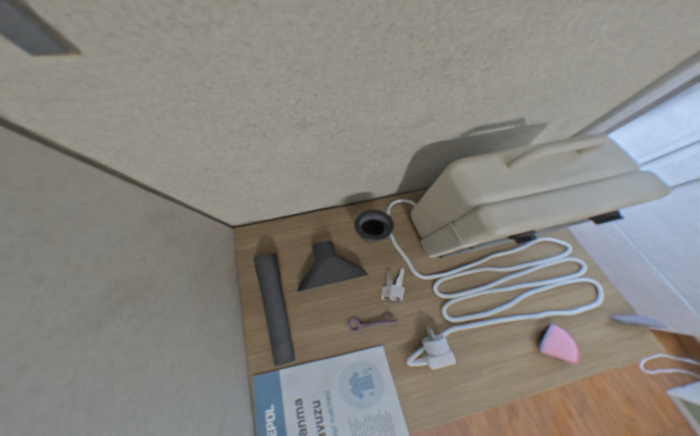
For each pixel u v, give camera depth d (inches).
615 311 16.06
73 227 7.34
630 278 46.16
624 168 10.31
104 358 7.06
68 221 7.25
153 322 9.07
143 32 5.40
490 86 9.96
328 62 7.18
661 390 41.74
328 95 8.42
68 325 6.46
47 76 5.81
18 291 5.70
